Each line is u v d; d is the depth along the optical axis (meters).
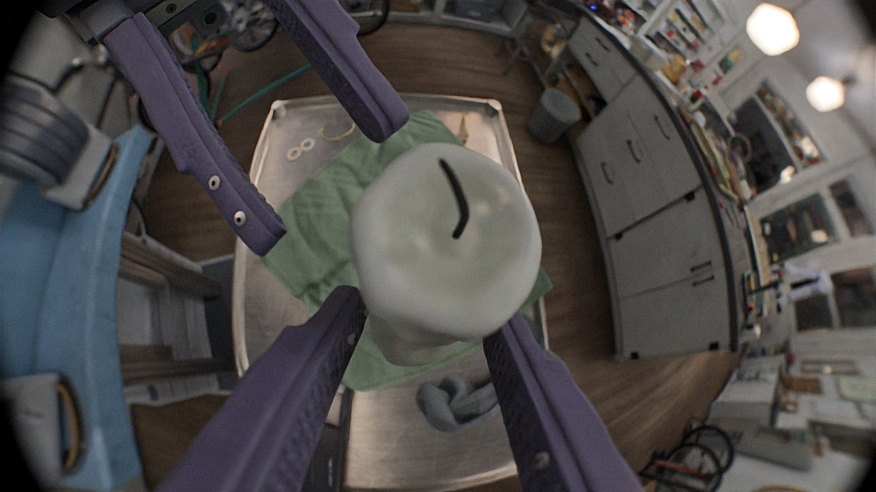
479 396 0.294
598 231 1.482
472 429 0.314
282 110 0.380
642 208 1.074
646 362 1.306
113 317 0.099
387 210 0.055
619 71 1.016
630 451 1.074
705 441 1.049
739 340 0.442
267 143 0.370
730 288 0.531
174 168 0.958
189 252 0.894
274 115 0.381
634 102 0.982
